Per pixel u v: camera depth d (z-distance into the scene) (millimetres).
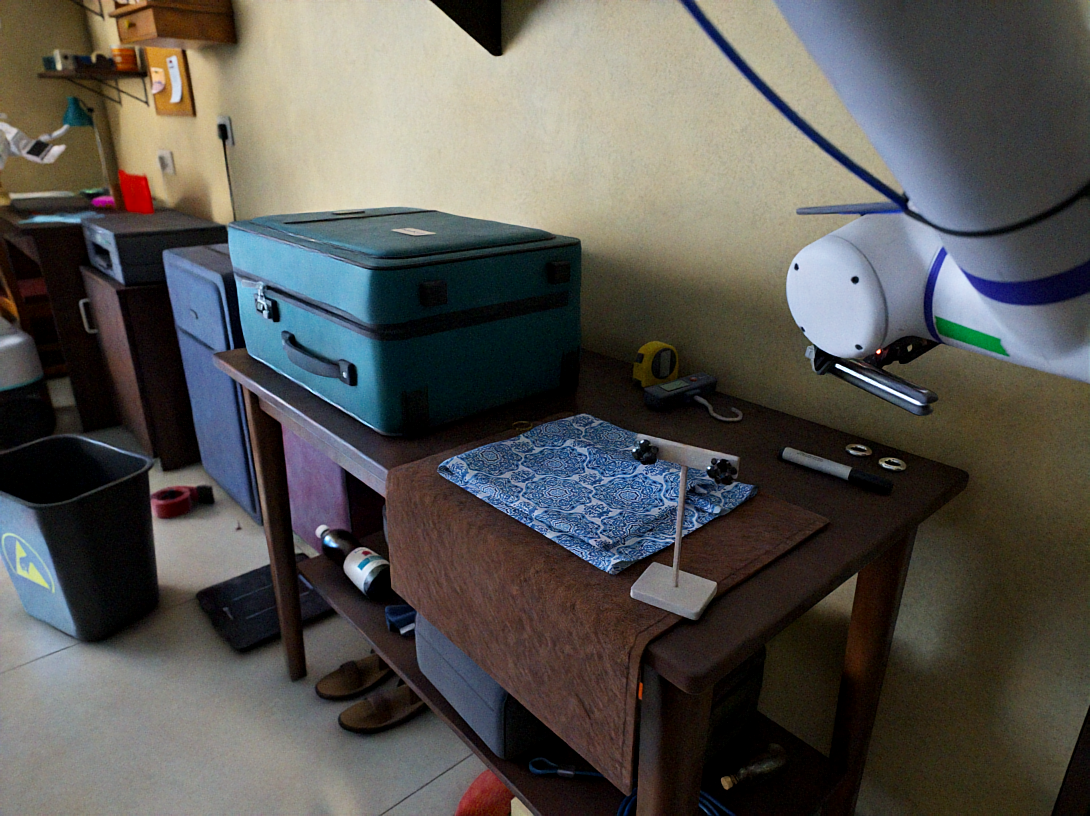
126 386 2449
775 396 1106
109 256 2417
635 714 611
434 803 1279
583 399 1106
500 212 1491
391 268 883
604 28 1180
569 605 649
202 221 2443
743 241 1083
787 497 825
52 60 3139
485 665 786
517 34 1331
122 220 2435
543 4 1266
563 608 654
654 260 1218
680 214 1156
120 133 3436
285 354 1150
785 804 986
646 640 592
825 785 1015
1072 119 326
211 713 1468
